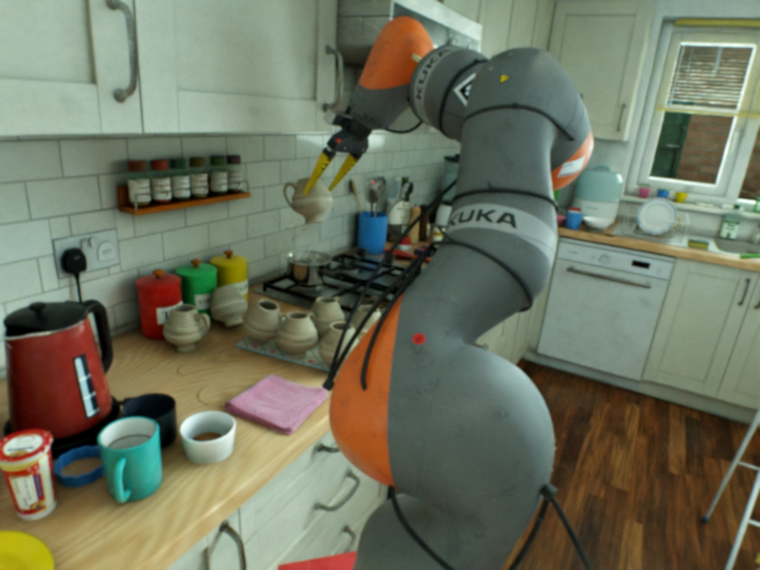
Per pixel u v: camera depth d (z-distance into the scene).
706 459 2.364
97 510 0.701
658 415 2.709
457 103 0.755
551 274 2.950
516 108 0.571
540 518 0.483
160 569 0.651
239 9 0.914
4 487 0.725
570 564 1.746
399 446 0.469
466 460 0.450
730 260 2.443
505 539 0.488
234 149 1.403
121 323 1.215
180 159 1.197
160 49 0.788
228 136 1.373
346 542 1.293
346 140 1.013
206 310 1.295
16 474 0.639
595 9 2.683
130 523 0.684
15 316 0.769
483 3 1.882
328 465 1.099
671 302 2.665
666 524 1.952
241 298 1.276
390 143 2.171
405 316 0.531
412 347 0.505
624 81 2.709
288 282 1.638
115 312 1.193
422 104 0.804
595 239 2.737
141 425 0.761
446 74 0.753
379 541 0.569
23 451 0.645
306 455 1.018
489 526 0.475
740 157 2.885
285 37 1.034
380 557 0.556
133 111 0.774
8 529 0.656
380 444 0.480
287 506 0.984
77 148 1.024
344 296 1.555
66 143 1.002
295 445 0.879
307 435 0.908
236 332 1.276
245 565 0.815
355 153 1.083
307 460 1.027
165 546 0.654
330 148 1.012
